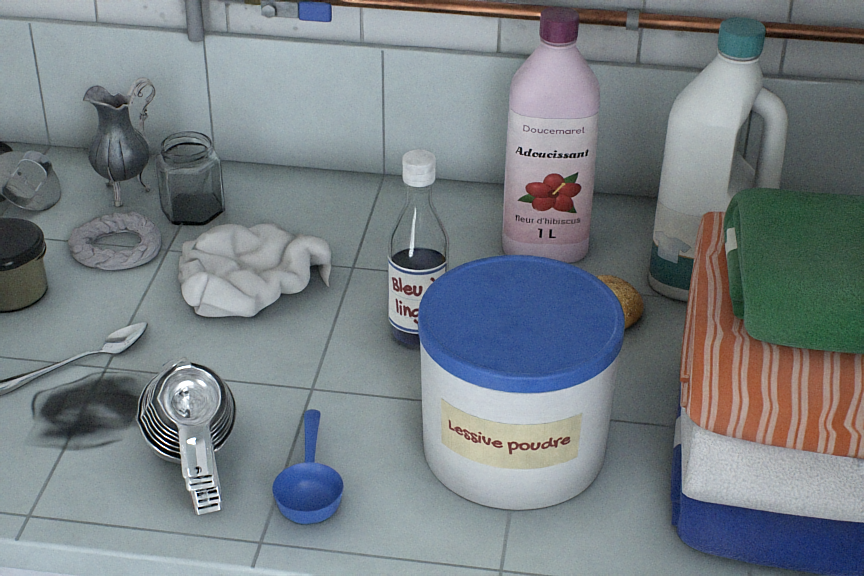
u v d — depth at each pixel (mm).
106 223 1565
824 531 1173
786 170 1600
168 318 1455
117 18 1625
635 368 1399
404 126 1638
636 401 1359
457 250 1557
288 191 1648
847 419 1094
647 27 1507
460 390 1181
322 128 1655
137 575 1209
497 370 1159
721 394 1106
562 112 1428
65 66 1657
